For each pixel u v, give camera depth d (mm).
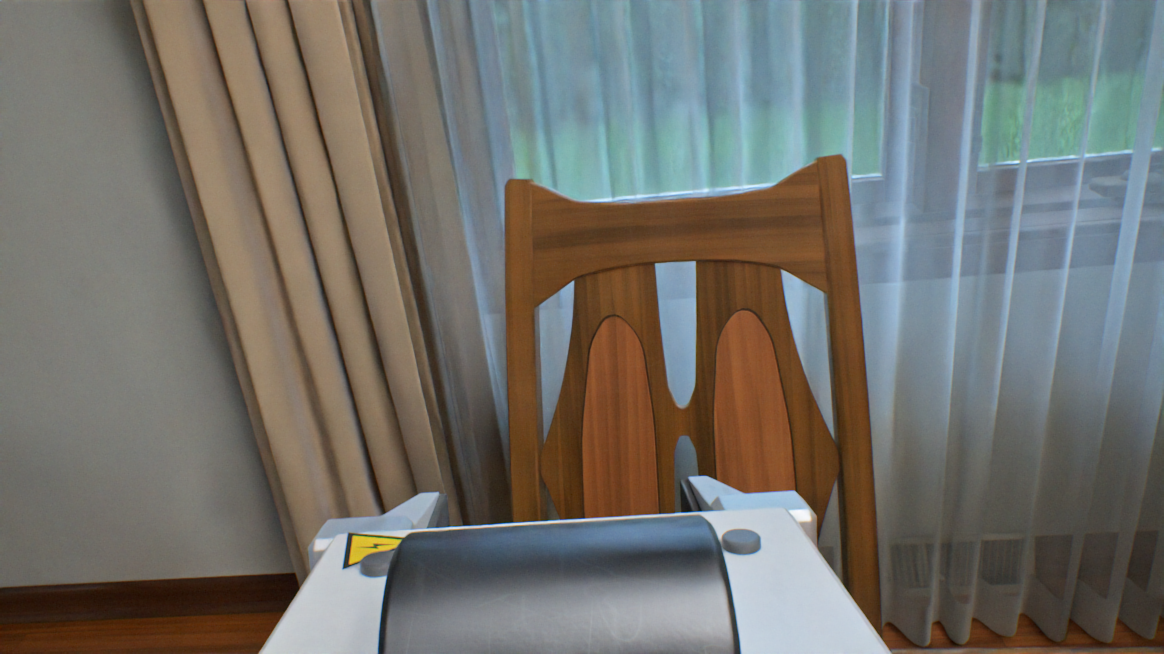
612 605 93
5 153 1481
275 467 1403
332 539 152
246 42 1128
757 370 914
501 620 92
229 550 1831
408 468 1434
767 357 909
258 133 1166
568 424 958
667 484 964
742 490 949
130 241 1538
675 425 946
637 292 921
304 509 1370
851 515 917
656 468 960
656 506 970
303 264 1261
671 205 895
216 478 1751
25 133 1464
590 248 912
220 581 1859
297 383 1371
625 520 107
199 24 1127
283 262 1242
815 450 921
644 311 924
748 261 890
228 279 1207
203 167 1144
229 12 1102
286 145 1193
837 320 877
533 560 98
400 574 97
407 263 1437
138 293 1581
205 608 1878
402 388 1280
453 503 1620
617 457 961
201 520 1800
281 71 1139
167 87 1155
